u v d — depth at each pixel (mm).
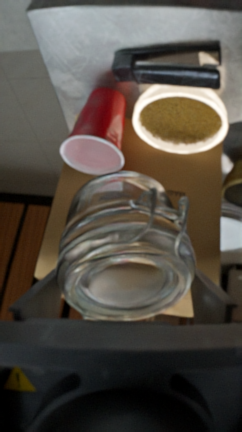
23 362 86
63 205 523
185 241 157
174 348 84
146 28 404
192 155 551
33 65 1632
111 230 148
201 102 448
